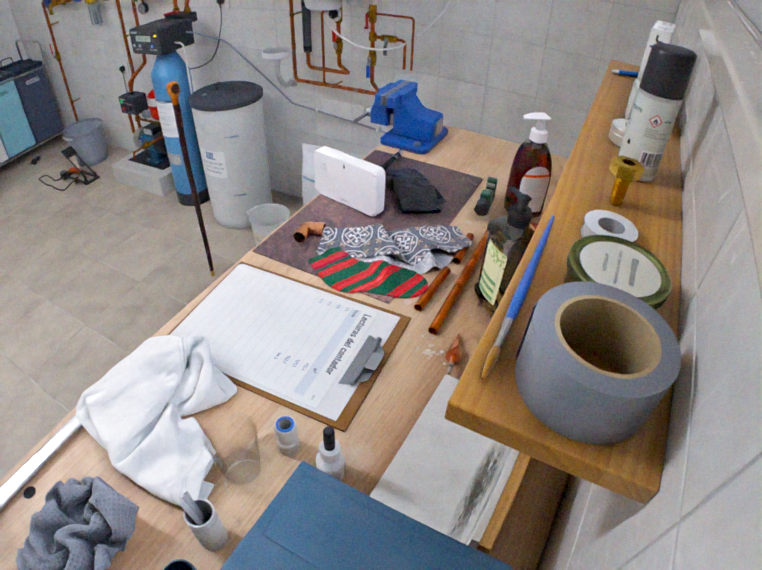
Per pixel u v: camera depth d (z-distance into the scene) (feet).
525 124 5.852
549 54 5.132
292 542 1.212
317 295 2.617
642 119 1.517
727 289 0.849
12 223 8.673
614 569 0.859
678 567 0.604
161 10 7.635
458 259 2.835
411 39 5.411
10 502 1.767
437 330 2.390
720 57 1.010
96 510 1.672
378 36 5.587
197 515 1.580
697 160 1.487
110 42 8.776
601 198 1.558
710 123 1.426
